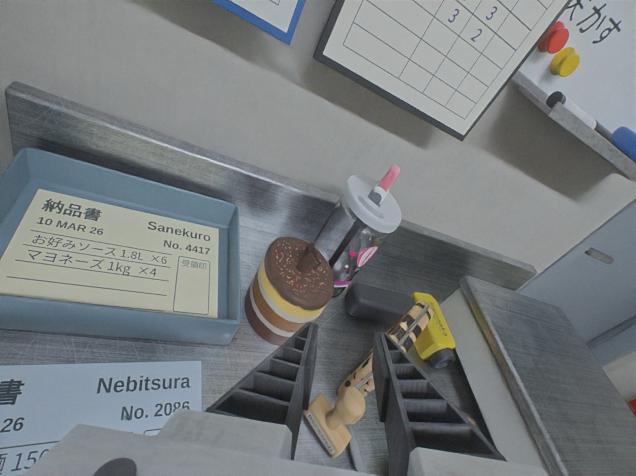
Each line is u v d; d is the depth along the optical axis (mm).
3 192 285
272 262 327
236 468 51
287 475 50
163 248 357
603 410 441
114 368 268
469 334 472
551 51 358
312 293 328
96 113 330
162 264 344
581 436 380
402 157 453
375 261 555
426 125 425
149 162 362
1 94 319
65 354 260
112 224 345
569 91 416
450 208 540
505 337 434
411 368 109
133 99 342
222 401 82
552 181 539
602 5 351
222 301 355
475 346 459
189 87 344
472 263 610
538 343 469
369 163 450
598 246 852
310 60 347
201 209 401
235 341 338
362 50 311
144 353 288
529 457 368
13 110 304
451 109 371
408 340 334
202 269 365
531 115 443
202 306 337
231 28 315
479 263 614
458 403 441
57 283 283
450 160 472
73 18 289
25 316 244
